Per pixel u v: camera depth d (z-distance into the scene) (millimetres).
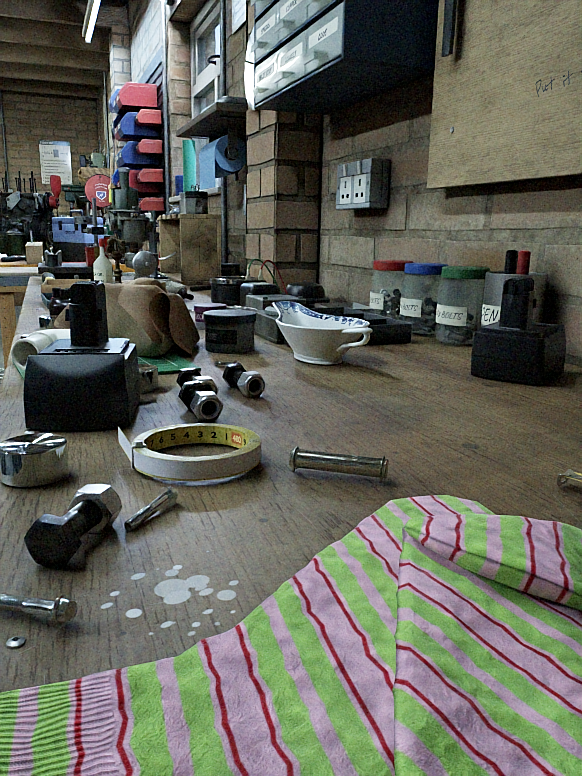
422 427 518
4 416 528
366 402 591
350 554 293
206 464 390
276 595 260
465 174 914
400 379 687
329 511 359
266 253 1521
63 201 6689
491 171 861
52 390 483
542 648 230
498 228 906
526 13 781
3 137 6351
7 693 205
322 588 266
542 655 226
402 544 293
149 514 342
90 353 507
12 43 4944
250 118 1563
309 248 1493
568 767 179
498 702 203
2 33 4402
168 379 668
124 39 4088
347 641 233
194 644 242
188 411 552
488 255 930
